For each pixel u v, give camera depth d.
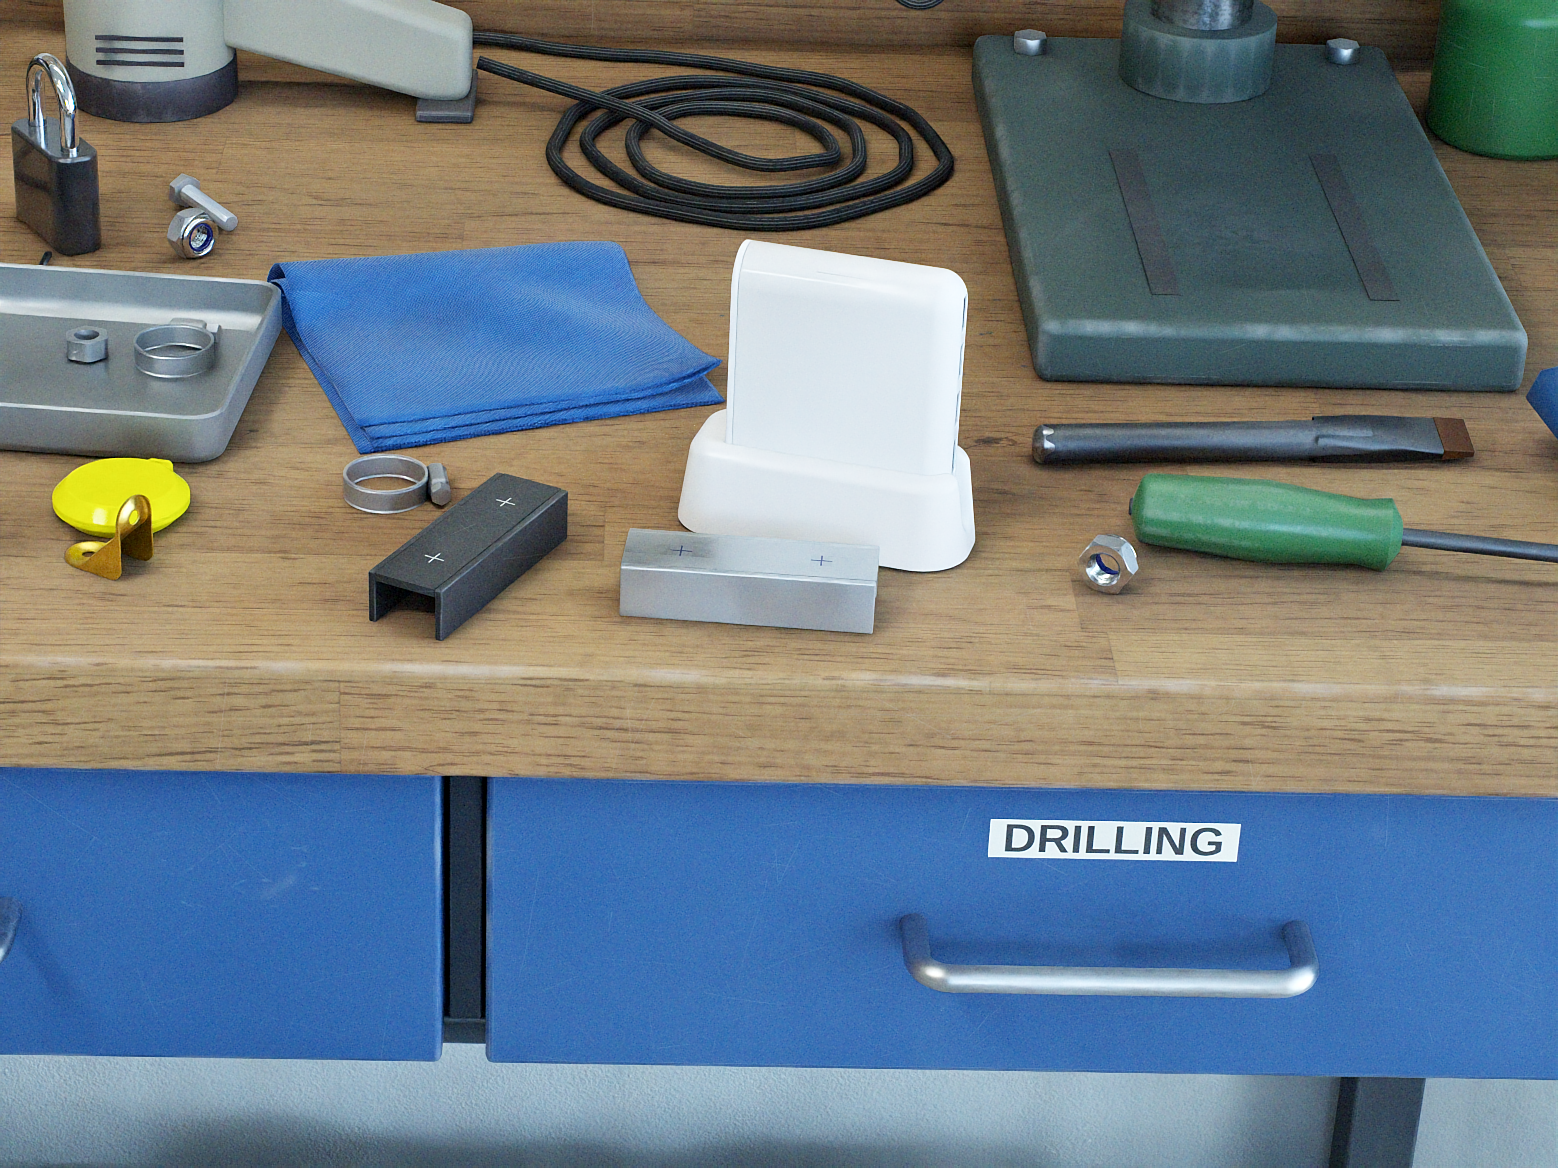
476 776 1.309
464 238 1.582
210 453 1.377
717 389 1.458
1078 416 1.450
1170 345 1.467
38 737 1.262
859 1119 2.155
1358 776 1.284
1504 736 1.278
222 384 1.437
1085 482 1.398
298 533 1.336
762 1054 1.349
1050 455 1.403
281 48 1.694
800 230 1.605
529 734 1.267
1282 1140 2.171
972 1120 2.157
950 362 1.300
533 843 1.302
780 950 1.327
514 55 1.784
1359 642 1.295
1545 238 1.631
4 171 1.628
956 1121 2.157
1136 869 1.315
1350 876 1.319
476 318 1.488
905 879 1.314
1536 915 1.329
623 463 1.397
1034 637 1.289
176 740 1.264
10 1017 1.332
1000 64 1.719
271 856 1.302
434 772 1.273
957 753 1.275
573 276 1.518
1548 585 1.339
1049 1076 2.143
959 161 1.684
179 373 1.438
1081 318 1.466
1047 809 1.301
